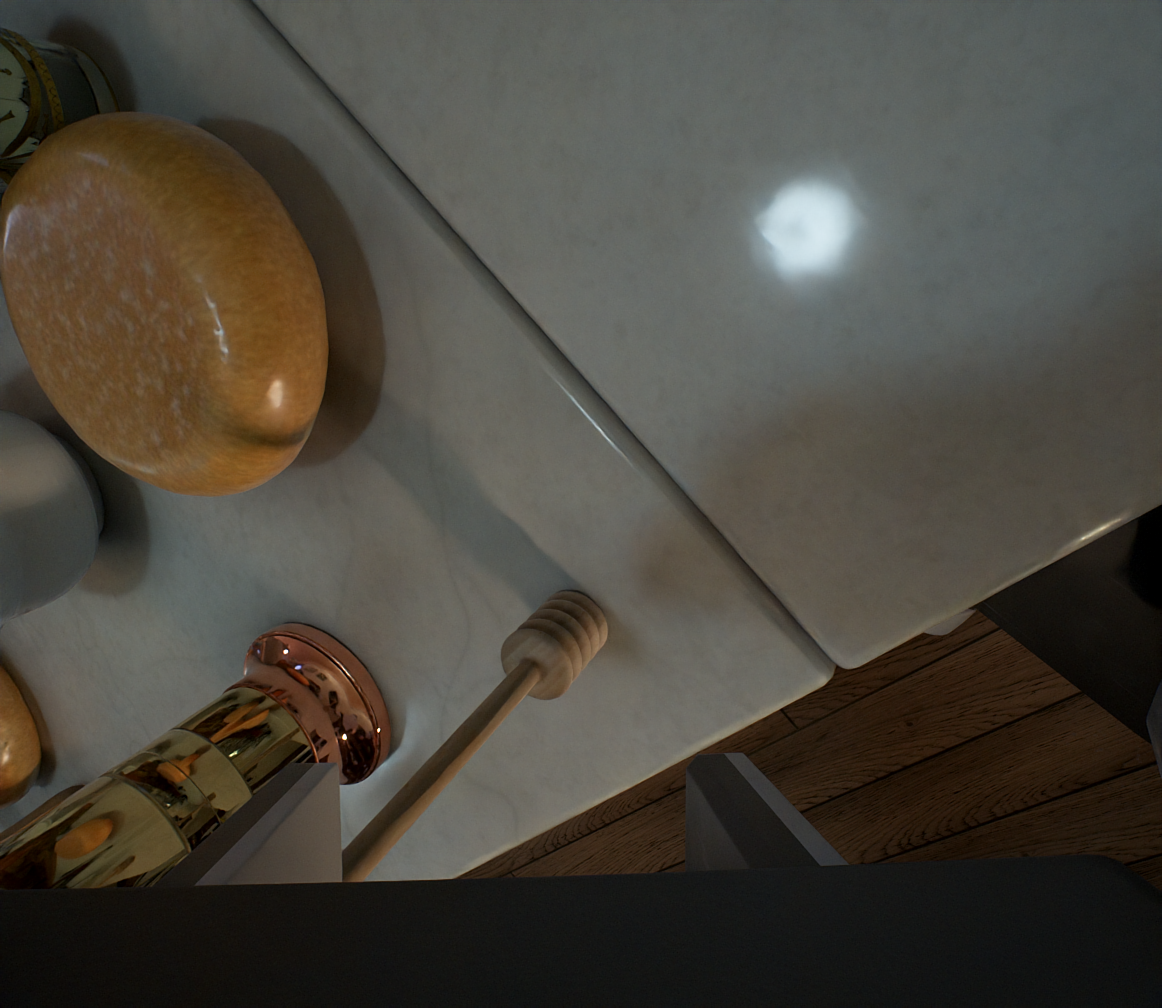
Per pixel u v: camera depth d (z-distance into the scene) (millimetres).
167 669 316
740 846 83
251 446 188
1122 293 130
